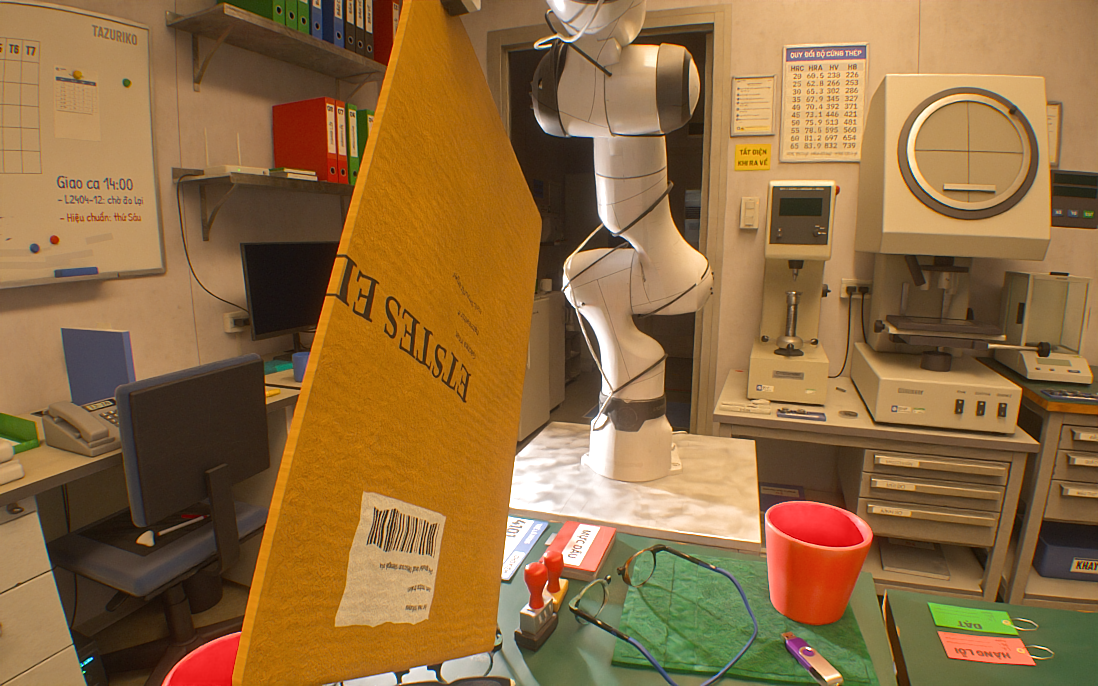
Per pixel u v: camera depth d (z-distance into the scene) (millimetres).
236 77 2060
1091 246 1938
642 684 508
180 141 1879
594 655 547
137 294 1794
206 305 2052
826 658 528
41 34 1369
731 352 2493
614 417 1000
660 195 872
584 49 685
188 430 1263
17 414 1459
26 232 1433
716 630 575
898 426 1699
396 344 240
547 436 1236
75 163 1542
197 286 2009
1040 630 576
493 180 334
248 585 1964
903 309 1986
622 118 721
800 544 552
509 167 362
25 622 1017
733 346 2485
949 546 1952
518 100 4358
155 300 1857
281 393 1707
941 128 1547
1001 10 1883
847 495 1981
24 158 1398
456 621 305
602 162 849
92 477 1646
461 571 311
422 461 267
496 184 339
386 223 228
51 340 1542
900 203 1586
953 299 1934
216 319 2098
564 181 5411
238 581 1981
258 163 2210
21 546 1017
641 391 983
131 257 1750
